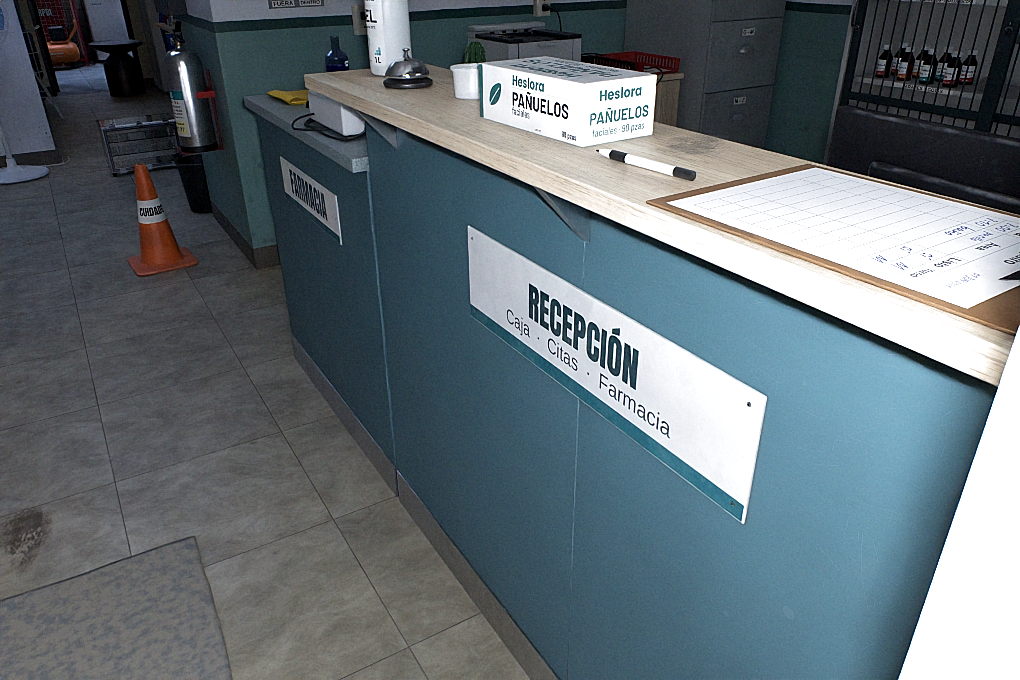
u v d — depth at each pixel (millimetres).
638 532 1018
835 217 634
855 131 892
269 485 2031
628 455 993
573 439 1108
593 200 737
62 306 3079
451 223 1285
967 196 777
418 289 1491
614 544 1081
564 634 1303
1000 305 478
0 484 2047
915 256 553
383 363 1806
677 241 648
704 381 820
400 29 1356
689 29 3532
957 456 592
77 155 5387
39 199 4429
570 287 1005
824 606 755
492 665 1512
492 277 1193
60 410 2377
